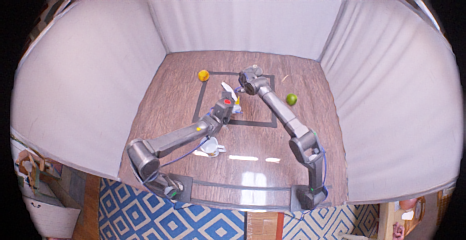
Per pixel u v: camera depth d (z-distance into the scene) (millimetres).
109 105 611
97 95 511
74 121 372
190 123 828
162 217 1174
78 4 192
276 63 1057
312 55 1065
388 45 339
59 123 280
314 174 413
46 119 204
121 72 666
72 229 746
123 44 619
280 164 714
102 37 442
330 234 1033
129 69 737
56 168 1220
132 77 782
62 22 157
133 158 286
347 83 731
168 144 356
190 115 853
